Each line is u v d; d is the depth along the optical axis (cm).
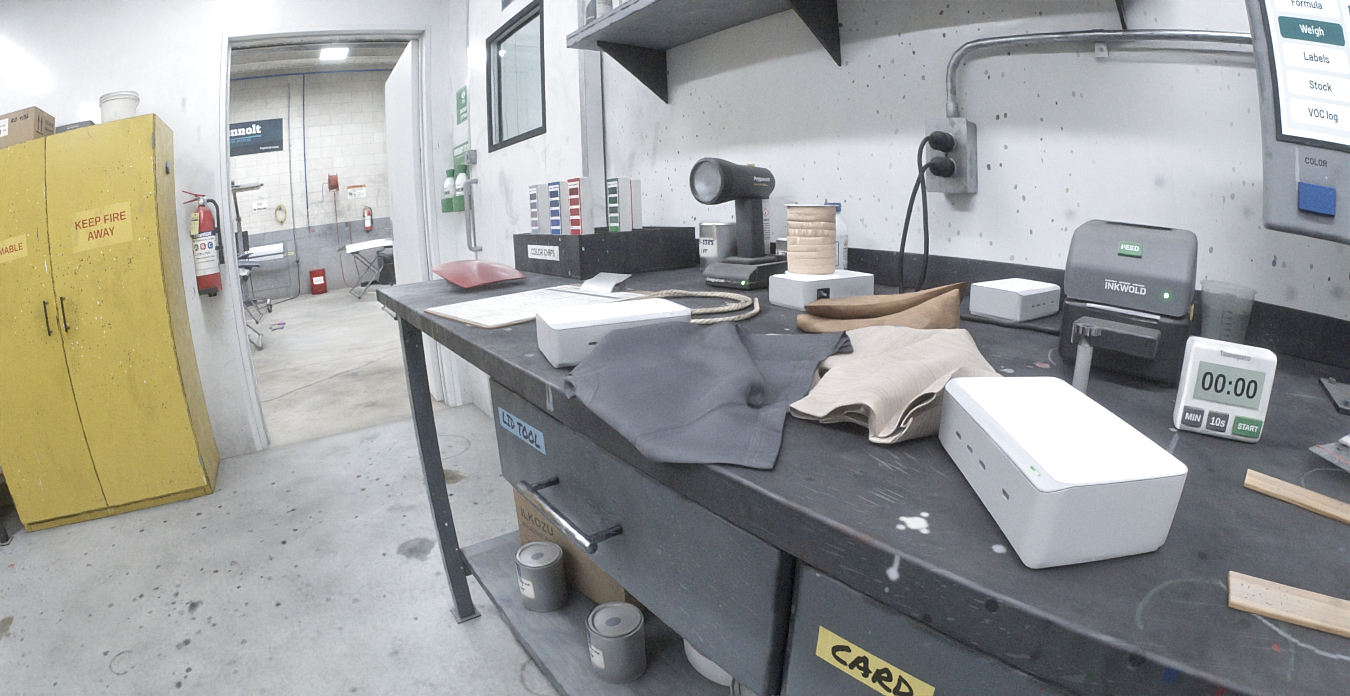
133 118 146.4
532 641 104.5
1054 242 68.3
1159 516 16.3
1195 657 11.0
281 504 191.1
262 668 106.5
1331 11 16.5
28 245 124.8
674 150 134.1
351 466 228.6
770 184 92.0
